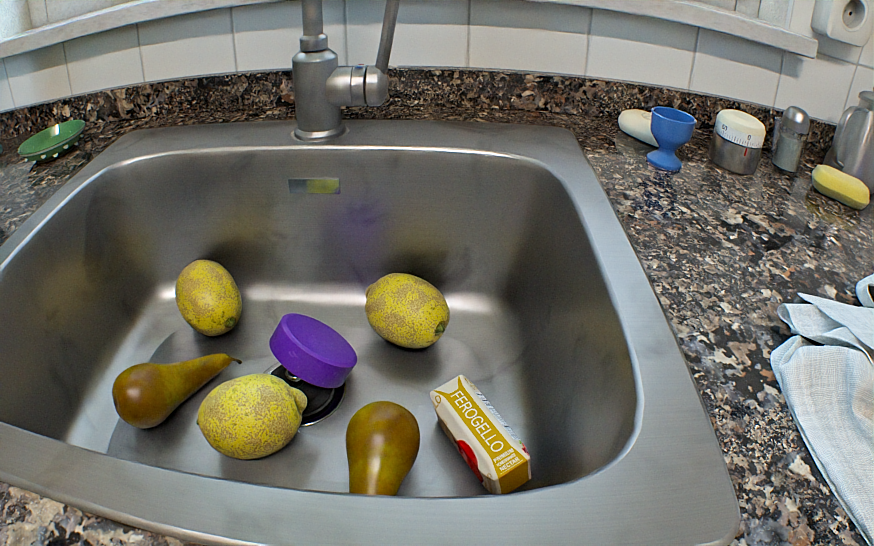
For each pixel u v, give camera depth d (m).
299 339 0.456
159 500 0.194
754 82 0.578
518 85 0.599
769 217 0.421
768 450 0.217
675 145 0.476
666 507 0.195
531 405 0.460
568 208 0.429
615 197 0.435
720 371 0.266
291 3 0.564
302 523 0.193
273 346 0.463
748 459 0.215
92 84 0.618
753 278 0.340
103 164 0.496
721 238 0.385
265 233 0.564
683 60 0.576
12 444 0.202
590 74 0.602
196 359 0.482
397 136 0.529
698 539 0.180
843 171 0.503
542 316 0.489
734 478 0.207
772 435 0.225
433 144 0.511
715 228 0.398
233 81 0.606
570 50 0.586
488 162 0.503
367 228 0.556
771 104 0.593
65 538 0.171
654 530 0.186
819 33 0.502
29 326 0.371
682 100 0.590
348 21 0.578
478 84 0.601
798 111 0.471
